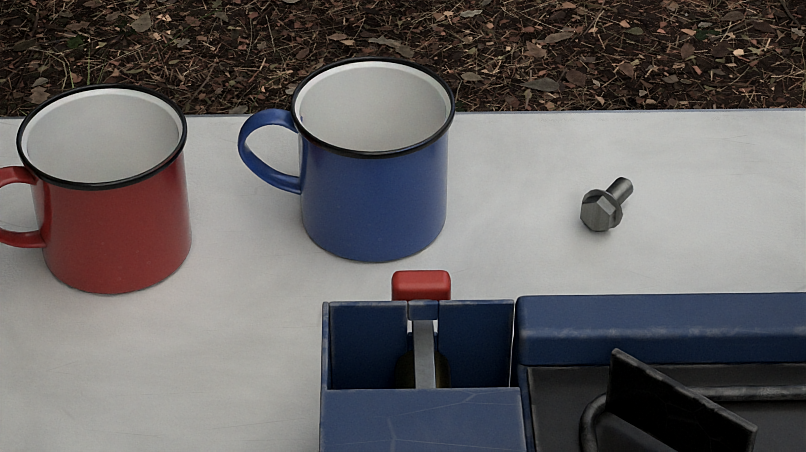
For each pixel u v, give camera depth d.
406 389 0.721
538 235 0.938
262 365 0.860
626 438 0.724
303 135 0.879
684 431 0.701
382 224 0.899
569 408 0.737
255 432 0.825
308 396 0.844
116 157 0.938
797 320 0.755
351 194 0.887
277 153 0.993
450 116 0.888
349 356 0.788
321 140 0.872
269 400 0.841
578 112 1.026
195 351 0.867
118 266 0.884
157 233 0.883
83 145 0.926
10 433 0.824
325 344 0.747
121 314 0.888
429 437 0.700
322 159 0.882
